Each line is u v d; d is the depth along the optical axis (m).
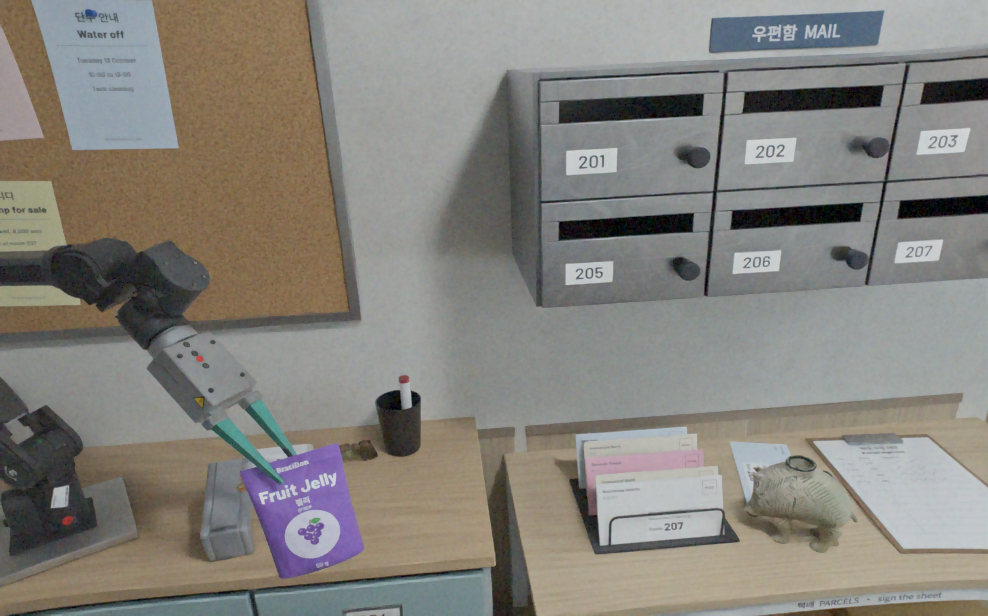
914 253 0.889
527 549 1.029
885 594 0.950
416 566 0.891
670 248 0.857
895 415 1.319
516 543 1.327
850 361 1.264
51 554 0.911
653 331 1.204
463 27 0.984
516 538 1.322
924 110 0.816
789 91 1.048
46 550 0.919
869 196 0.853
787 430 1.310
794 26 1.019
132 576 0.884
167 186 1.022
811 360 1.255
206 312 1.105
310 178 1.035
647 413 1.271
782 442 1.279
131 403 1.172
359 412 1.218
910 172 0.845
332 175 1.031
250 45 0.957
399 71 1.000
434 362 1.191
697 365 1.239
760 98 1.054
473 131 1.042
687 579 0.959
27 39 0.932
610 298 0.877
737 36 1.017
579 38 1.003
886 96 0.806
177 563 0.905
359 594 0.906
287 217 1.055
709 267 0.873
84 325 1.096
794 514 0.978
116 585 0.870
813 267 0.885
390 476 1.073
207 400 0.747
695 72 0.857
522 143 0.900
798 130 0.812
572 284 0.865
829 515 0.956
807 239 0.869
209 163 1.015
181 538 0.953
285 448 0.795
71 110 0.969
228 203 1.040
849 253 0.876
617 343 1.208
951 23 1.042
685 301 1.186
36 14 0.920
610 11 0.993
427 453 1.130
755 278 0.884
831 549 1.004
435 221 1.092
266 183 1.033
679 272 0.847
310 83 0.983
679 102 0.918
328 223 1.064
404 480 1.061
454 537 0.931
